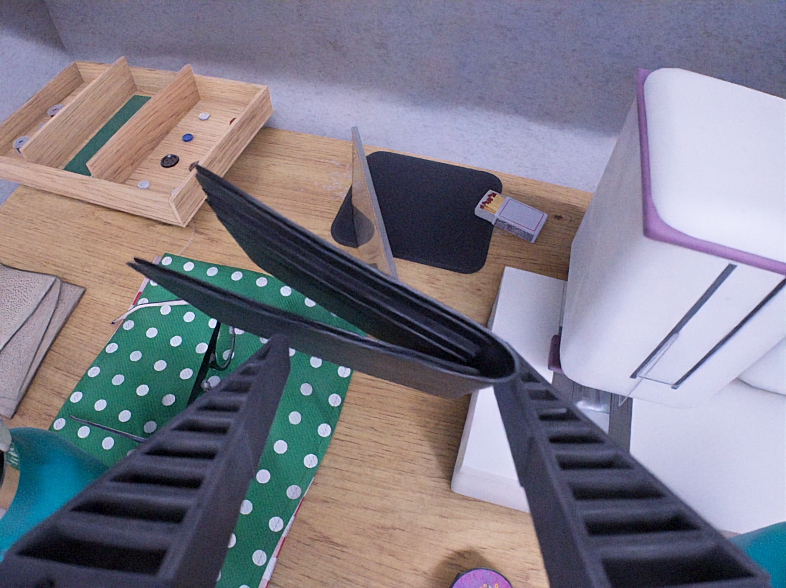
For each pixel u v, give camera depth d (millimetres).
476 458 323
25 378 434
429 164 601
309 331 136
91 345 465
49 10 593
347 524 378
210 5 537
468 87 538
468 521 379
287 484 393
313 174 595
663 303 191
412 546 369
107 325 478
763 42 392
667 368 225
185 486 105
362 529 376
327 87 592
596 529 94
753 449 321
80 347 463
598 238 238
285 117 649
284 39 552
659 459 320
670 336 205
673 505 93
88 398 431
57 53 634
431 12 479
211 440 112
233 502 110
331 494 391
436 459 407
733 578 79
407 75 548
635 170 196
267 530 373
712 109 187
